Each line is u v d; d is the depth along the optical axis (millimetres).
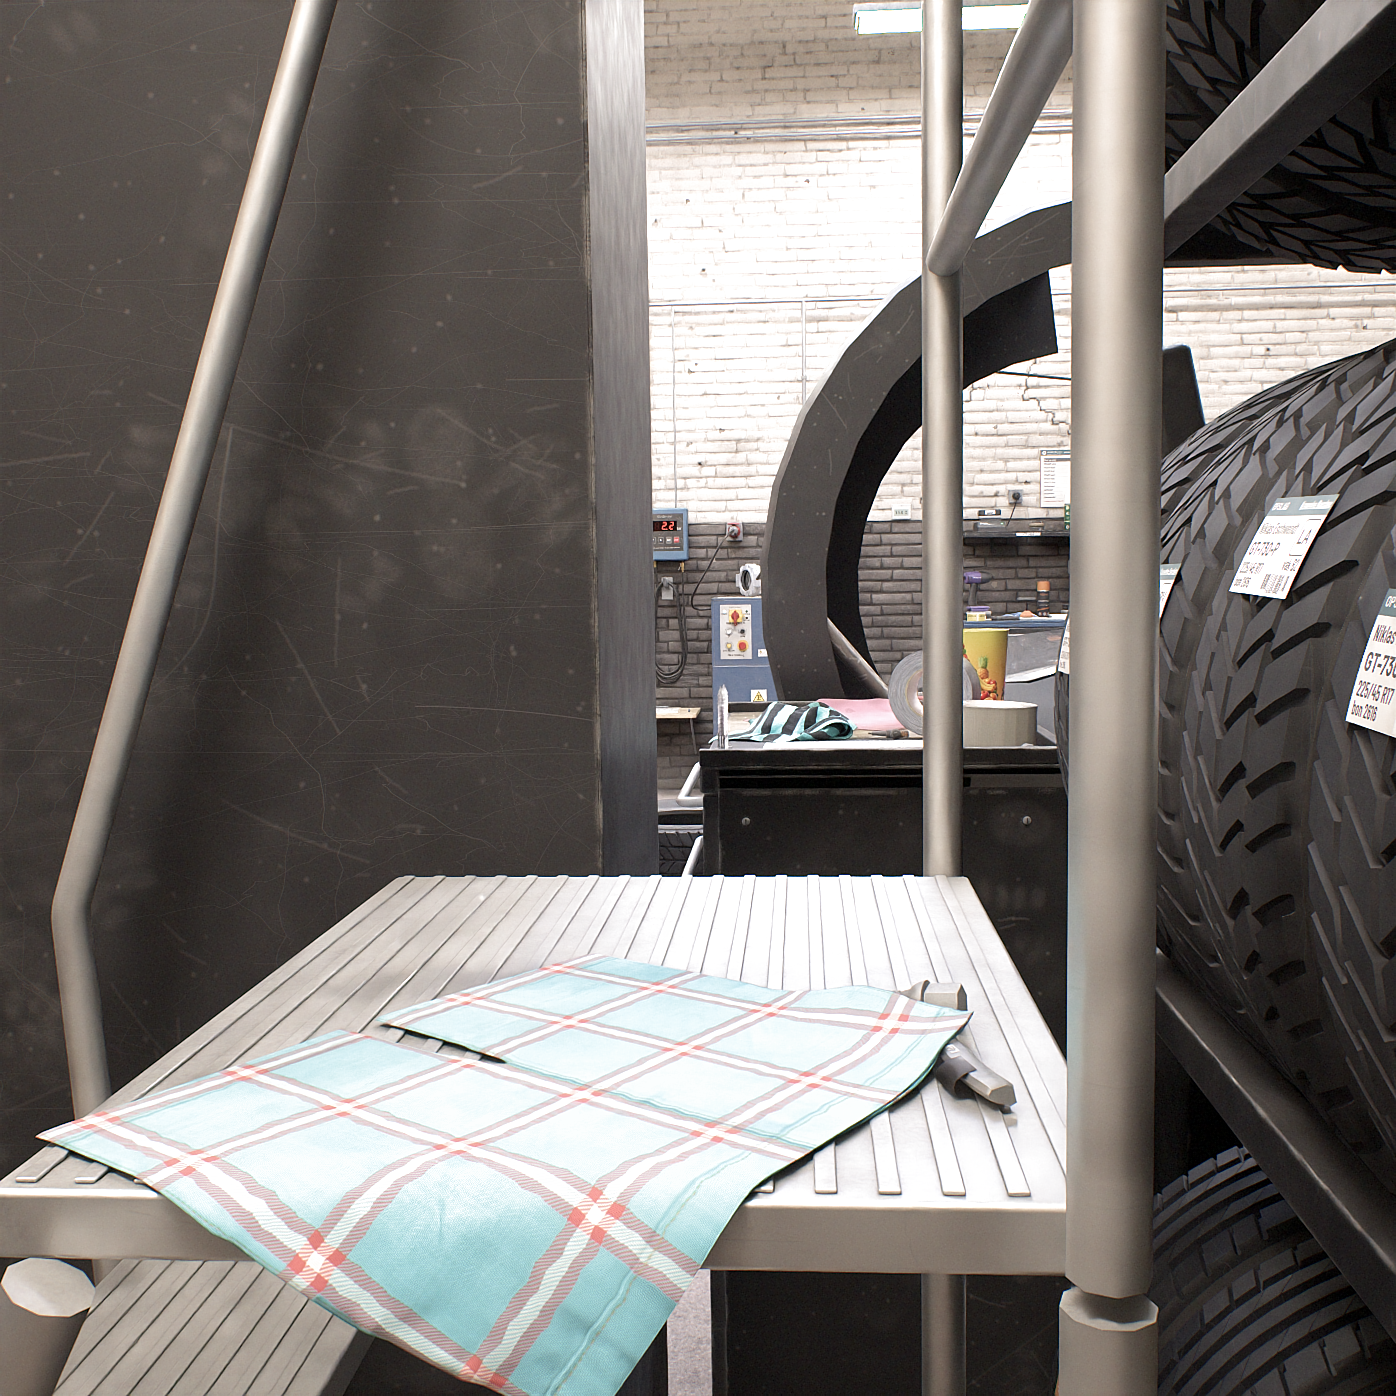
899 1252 498
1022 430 7722
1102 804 455
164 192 1091
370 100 1075
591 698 1102
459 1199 505
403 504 1099
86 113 1090
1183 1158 1625
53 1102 1159
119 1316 912
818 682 2229
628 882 1015
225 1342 882
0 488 1119
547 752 1108
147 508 1113
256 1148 537
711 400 7819
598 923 889
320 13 1003
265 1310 917
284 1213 504
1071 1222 475
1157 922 1106
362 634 1110
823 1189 504
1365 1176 888
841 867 1579
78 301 1103
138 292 1099
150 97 1086
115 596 1120
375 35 1071
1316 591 735
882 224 7682
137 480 1111
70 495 1116
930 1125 559
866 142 7651
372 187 1081
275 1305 926
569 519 1092
